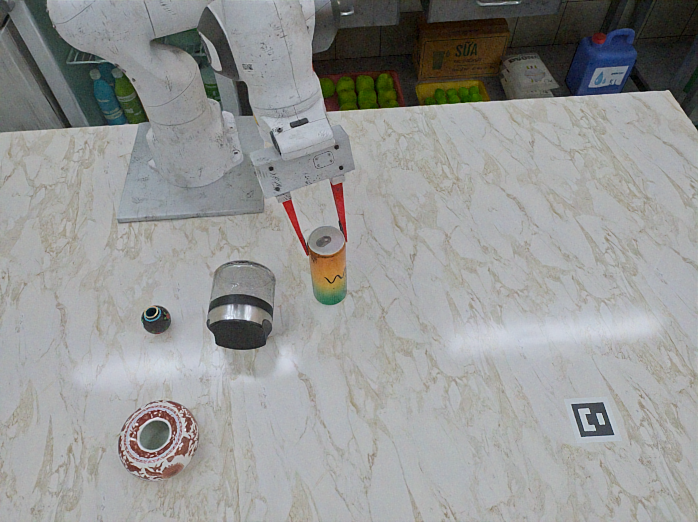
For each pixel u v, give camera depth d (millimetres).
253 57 566
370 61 2315
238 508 689
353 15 1573
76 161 1082
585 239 939
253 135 1098
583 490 694
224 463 723
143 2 741
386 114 1151
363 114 1153
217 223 977
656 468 708
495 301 867
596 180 1023
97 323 856
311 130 592
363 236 952
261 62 567
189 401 776
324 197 1010
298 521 678
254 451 732
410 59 2318
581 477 703
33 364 816
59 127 1773
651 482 698
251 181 1020
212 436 745
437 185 1023
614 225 956
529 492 694
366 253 929
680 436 733
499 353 812
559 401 765
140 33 769
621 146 1078
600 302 862
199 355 819
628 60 1976
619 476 703
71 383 796
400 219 974
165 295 886
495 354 811
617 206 983
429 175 1039
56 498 700
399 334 834
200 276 907
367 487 701
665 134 1096
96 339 839
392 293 879
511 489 696
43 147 1109
